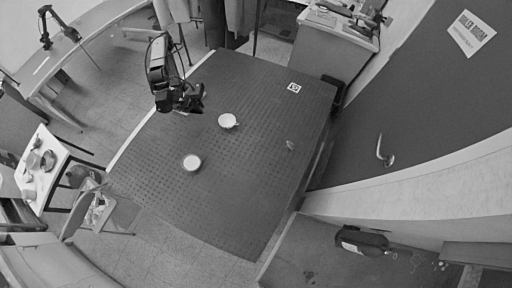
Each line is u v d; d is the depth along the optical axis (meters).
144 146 0.862
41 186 0.697
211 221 0.742
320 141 1.720
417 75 0.567
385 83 0.882
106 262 1.130
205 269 1.218
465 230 0.245
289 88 1.048
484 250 0.229
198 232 0.718
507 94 0.138
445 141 0.344
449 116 0.347
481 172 0.192
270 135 0.918
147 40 2.293
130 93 1.860
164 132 0.898
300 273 1.229
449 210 0.244
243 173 0.836
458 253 0.339
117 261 1.154
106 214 0.949
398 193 0.464
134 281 1.093
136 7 1.319
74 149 1.547
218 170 0.836
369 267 1.229
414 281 1.095
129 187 0.774
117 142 1.613
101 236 1.231
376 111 0.890
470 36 0.233
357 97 1.313
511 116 0.130
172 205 0.758
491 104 0.188
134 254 1.208
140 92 1.868
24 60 1.002
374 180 0.636
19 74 0.943
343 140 1.232
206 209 0.762
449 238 0.386
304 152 0.891
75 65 2.109
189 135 0.898
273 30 2.452
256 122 0.944
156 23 2.240
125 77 1.964
